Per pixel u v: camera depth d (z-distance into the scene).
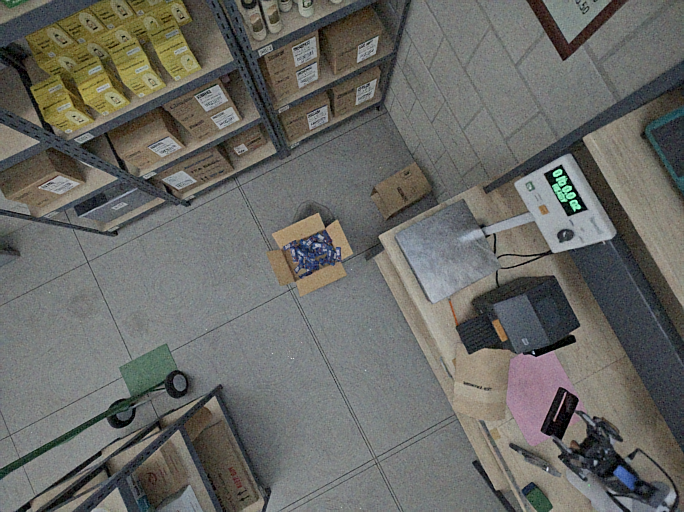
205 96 1.208
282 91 1.420
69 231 1.944
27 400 1.862
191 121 1.297
